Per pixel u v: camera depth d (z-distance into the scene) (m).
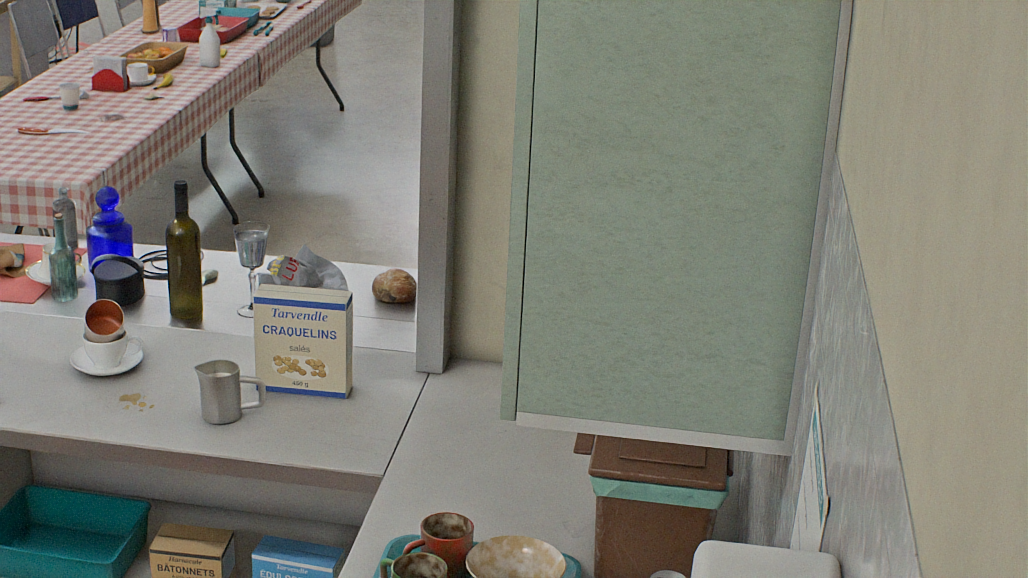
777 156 1.425
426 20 2.583
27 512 3.125
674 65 1.404
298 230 6.206
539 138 1.465
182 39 6.180
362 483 2.556
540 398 1.597
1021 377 0.567
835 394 1.210
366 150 7.243
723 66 1.395
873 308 1.039
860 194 1.180
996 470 0.595
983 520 0.608
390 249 6.030
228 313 3.139
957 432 0.688
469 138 2.759
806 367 1.498
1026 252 0.576
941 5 0.832
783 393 1.539
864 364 1.045
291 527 3.169
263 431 2.669
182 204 3.008
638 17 1.389
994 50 0.668
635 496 2.156
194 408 2.742
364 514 3.168
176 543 2.878
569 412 1.598
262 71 6.144
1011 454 0.570
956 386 0.702
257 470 2.586
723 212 1.462
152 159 5.001
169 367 2.896
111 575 2.893
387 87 8.345
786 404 1.544
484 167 2.779
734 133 1.423
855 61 1.292
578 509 2.453
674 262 1.497
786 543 1.501
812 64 1.376
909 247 0.895
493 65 2.685
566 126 1.454
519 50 1.429
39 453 3.265
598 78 1.425
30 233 6.129
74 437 2.633
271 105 7.958
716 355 1.534
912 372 0.840
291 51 6.526
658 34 1.393
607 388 1.576
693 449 2.193
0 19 7.506
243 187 6.699
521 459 2.601
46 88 5.487
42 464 3.278
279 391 2.807
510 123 2.730
